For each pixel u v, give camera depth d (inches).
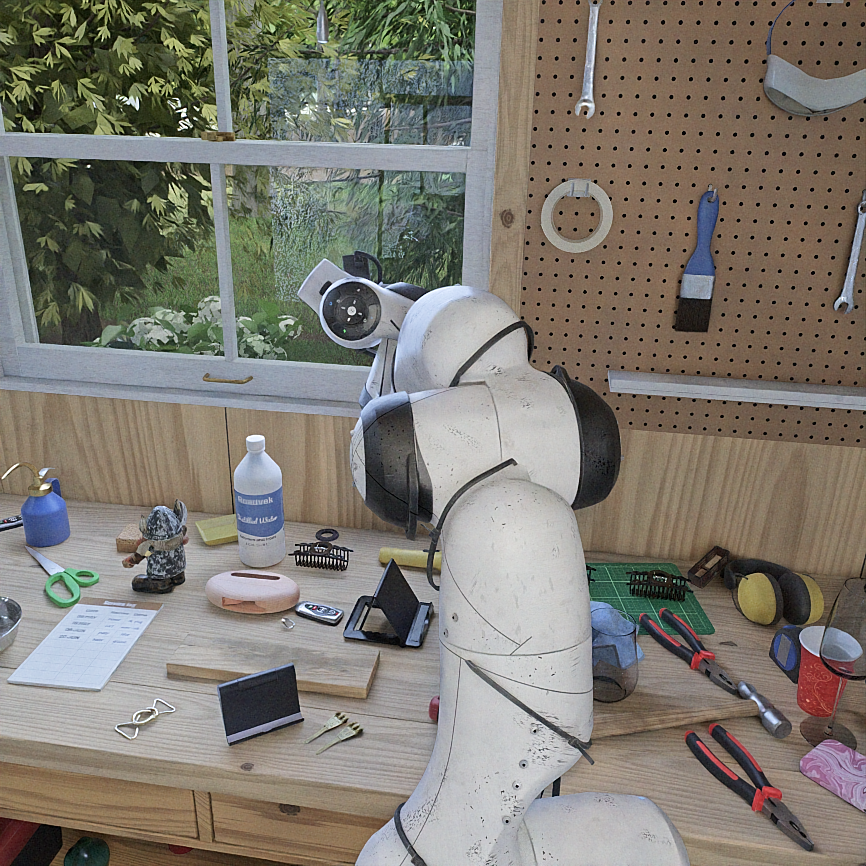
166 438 63.58
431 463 23.27
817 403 49.75
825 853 36.22
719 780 39.85
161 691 45.15
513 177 51.68
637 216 51.03
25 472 66.92
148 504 66.16
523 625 20.81
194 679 46.16
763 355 52.98
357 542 61.23
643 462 58.04
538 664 20.90
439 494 23.15
